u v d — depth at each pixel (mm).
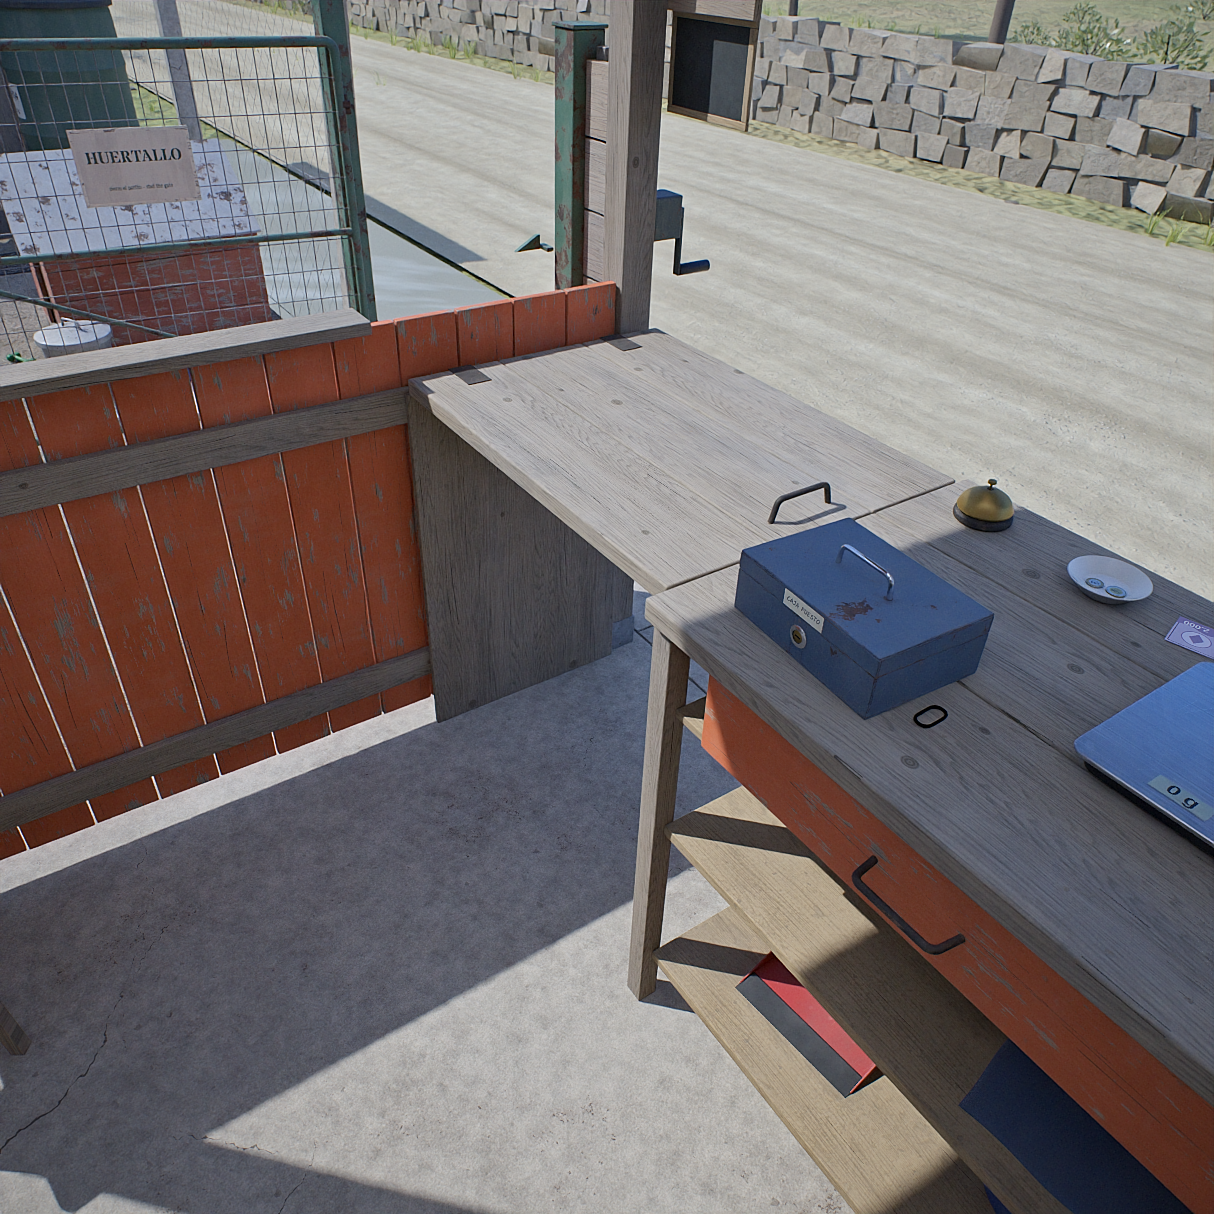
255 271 4243
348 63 3115
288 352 1730
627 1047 1698
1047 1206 1070
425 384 1826
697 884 1992
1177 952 845
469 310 1890
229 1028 1704
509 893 1959
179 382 1649
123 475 1652
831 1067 1531
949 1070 1195
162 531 1763
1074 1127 1142
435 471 1992
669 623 1236
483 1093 1623
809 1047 1557
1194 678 1115
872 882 1076
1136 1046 835
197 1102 1597
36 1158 1518
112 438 1630
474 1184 1506
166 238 3926
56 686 1797
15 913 1885
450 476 2019
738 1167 1539
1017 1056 1211
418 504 2009
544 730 2358
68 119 4888
